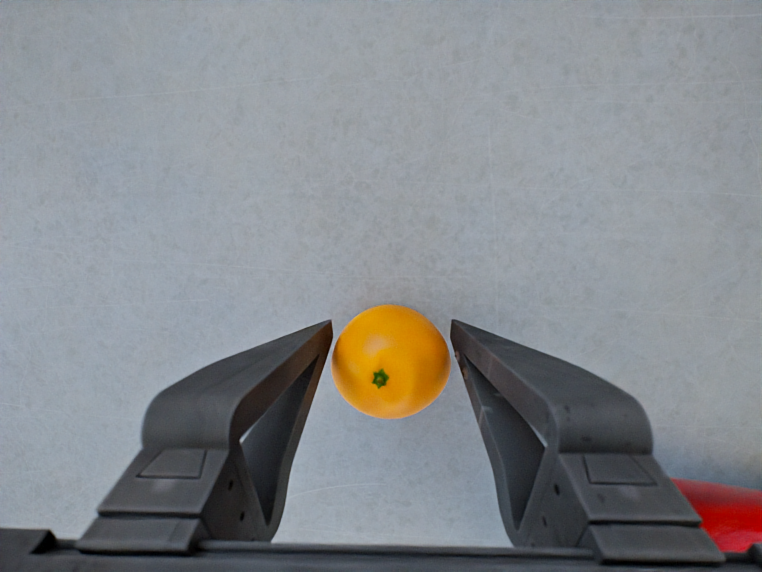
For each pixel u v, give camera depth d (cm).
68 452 20.1
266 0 15.4
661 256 15.1
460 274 16.1
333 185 16.2
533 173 15.2
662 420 16.0
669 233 14.9
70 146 17.5
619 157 14.7
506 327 16.2
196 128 16.6
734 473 16.0
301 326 17.4
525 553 5.5
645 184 14.7
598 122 14.6
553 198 15.2
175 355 18.4
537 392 7.3
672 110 14.2
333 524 18.8
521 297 16.0
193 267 17.6
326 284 16.9
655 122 14.4
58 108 17.3
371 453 17.9
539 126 14.9
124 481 6.3
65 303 18.8
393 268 16.5
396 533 18.4
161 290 18.0
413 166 15.7
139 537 5.5
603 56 14.3
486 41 14.7
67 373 19.4
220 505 6.5
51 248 18.4
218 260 17.4
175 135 16.8
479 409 11.2
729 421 15.7
